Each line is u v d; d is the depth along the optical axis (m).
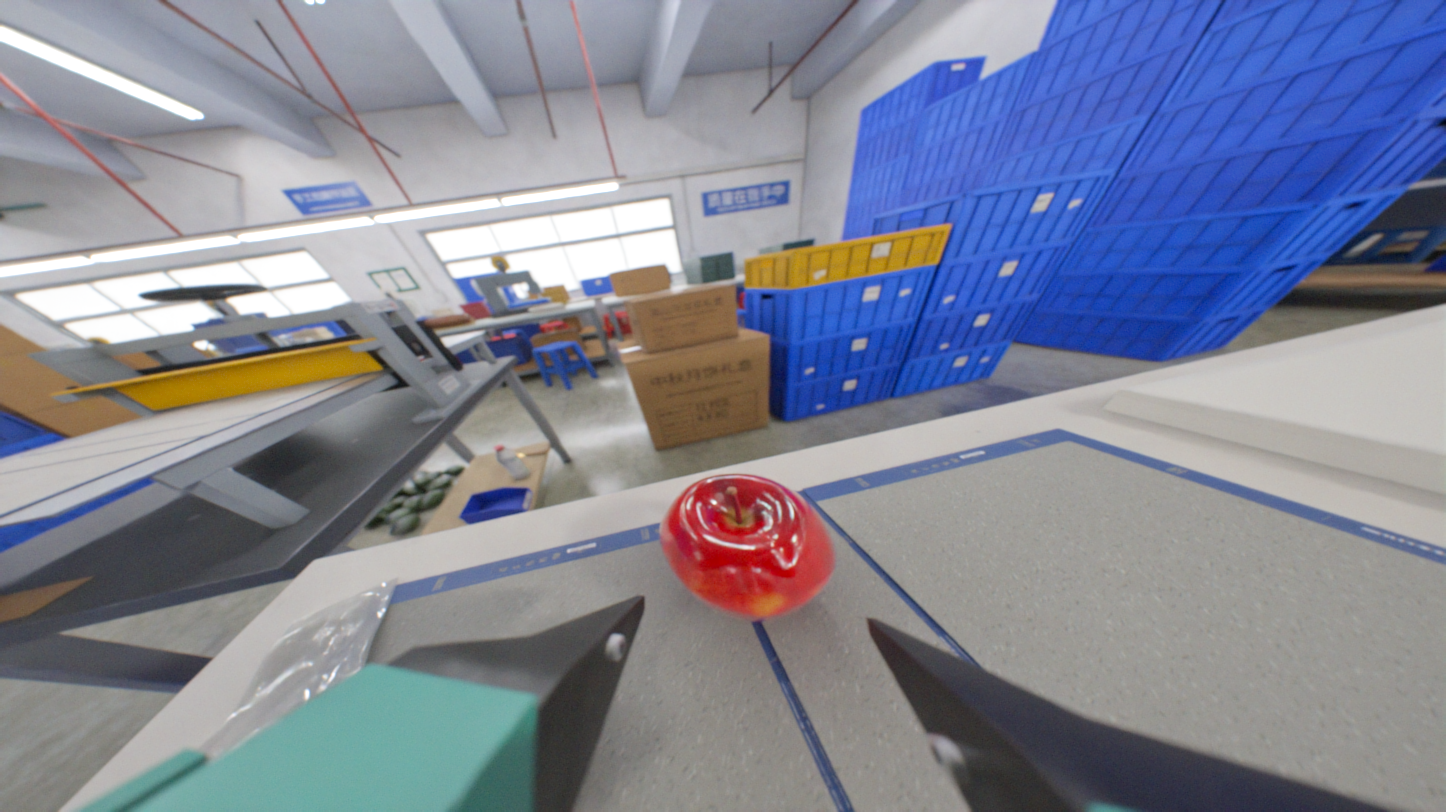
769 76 3.479
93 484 0.251
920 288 1.154
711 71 3.647
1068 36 1.377
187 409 0.502
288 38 2.378
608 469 1.338
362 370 0.543
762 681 0.115
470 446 1.774
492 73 3.096
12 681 0.835
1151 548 0.137
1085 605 0.122
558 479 1.326
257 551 0.309
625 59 3.211
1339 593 0.113
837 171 3.969
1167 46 1.177
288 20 2.242
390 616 0.165
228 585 0.284
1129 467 0.180
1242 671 0.099
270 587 1.006
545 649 0.063
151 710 0.711
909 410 1.405
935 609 0.128
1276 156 1.069
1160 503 0.156
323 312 0.518
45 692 0.791
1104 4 1.271
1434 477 0.142
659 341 1.133
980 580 0.136
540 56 2.979
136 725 0.687
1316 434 0.164
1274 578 0.120
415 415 0.645
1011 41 2.229
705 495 0.131
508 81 3.248
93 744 0.665
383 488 0.415
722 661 0.123
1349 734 0.085
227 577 0.281
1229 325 1.373
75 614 0.269
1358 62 0.922
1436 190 1.373
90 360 0.481
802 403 1.409
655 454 1.392
